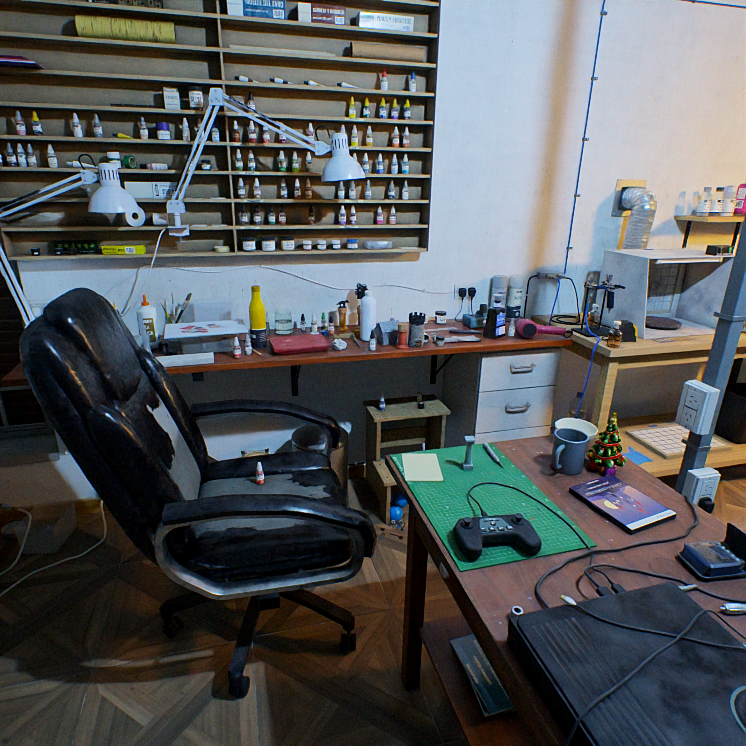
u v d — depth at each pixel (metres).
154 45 1.737
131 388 1.378
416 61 1.983
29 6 1.666
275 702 1.486
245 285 2.161
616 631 0.759
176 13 1.723
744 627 0.836
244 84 1.844
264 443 2.432
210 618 1.767
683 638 0.746
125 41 1.713
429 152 2.113
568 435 1.306
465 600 0.905
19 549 2.081
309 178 2.078
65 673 1.564
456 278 2.399
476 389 2.203
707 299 2.372
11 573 1.955
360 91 1.950
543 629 0.760
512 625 0.777
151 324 1.929
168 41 1.753
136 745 1.368
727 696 0.664
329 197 2.123
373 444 2.363
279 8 1.798
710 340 2.177
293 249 2.108
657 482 1.241
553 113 2.252
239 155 1.935
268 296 2.202
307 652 1.645
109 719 1.433
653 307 2.508
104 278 2.013
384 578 1.957
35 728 1.407
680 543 1.030
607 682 0.680
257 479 1.697
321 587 1.909
